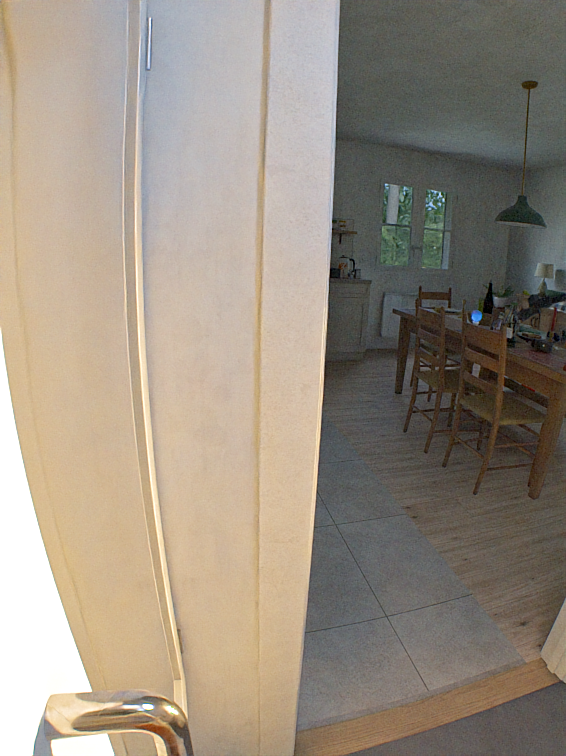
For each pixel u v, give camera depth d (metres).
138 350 0.452
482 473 2.230
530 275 5.110
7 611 0.086
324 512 2.123
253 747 0.871
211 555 0.654
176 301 0.524
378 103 3.166
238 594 0.692
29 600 0.101
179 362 0.549
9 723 0.079
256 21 0.433
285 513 0.644
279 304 0.543
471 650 1.299
